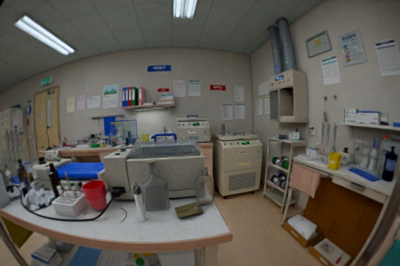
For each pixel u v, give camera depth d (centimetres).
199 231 32.3
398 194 34.2
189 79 231.2
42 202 28.1
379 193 36.8
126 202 44.0
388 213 39.2
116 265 59.6
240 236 121.4
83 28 106.4
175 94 230.5
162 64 217.7
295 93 128.4
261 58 211.0
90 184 38.7
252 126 267.9
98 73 194.4
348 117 77.3
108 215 35.0
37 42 78.3
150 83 219.0
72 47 133.5
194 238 29.7
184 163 46.9
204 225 34.6
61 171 44.4
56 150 137.6
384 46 32.5
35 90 157.3
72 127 196.6
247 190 199.1
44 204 29.9
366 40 46.5
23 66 100.4
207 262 35.0
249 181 197.0
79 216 30.9
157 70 217.4
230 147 183.4
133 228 31.4
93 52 174.2
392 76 35.2
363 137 71.8
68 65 173.9
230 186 191.9
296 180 103.1
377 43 37.6
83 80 188.9
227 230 32.2
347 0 42.2
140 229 31.5
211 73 237.2
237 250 103.5
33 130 168.7
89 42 142.1
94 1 72.3
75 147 165.1
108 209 38.1
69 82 181.3
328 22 75.9
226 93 248.1
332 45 83.4
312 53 111.0
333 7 61.0
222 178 188.7
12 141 35.0
